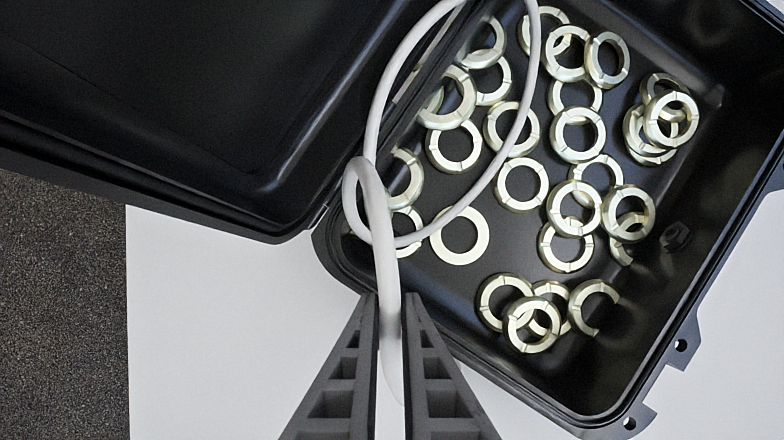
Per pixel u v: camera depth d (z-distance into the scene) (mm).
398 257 303
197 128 169
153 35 131
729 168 283
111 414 1120
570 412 252
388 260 132
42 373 1111
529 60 302
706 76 321
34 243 1115
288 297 309
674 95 302
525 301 299
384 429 312
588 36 311
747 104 304
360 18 224
